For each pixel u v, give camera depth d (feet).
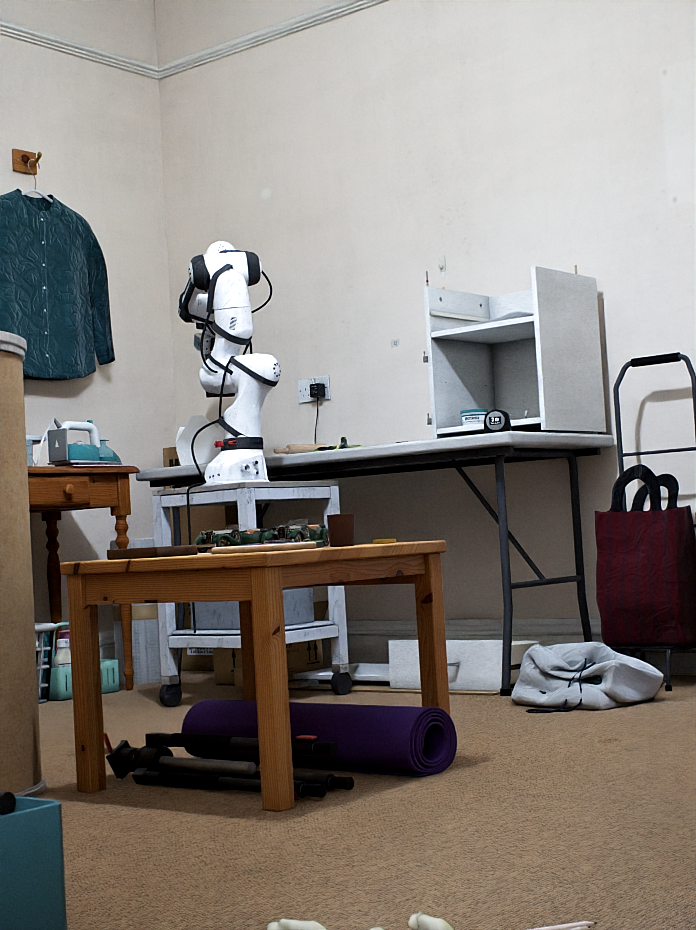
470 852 6.903
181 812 8.362
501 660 13.364
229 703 10.181
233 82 17.865
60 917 4.357
